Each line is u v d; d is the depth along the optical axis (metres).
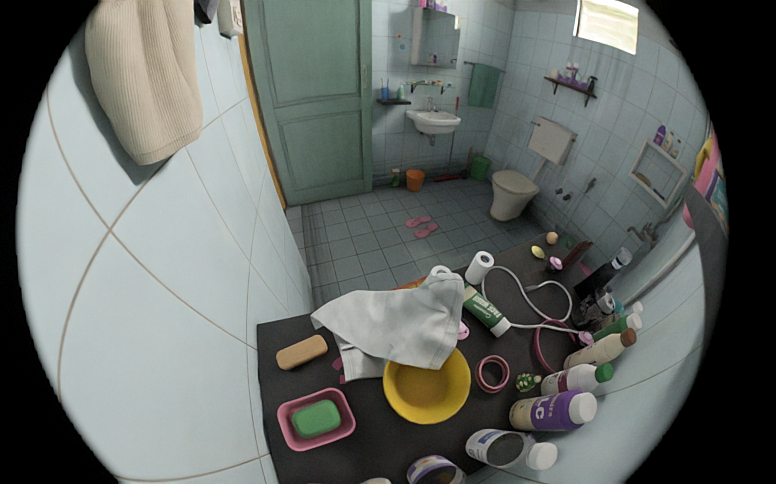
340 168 1.898
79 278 0.055
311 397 0.268
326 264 1.532
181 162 0.221
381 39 1.255
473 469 0.183
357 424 0.255
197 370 0.163
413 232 1.775
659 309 0.166
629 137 0.742
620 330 0.211
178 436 0.085
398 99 1.609
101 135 0.077
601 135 0.974
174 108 0.139
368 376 0.296
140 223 0.136
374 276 1.461
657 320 0.151
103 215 0.088
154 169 0.162
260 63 1.072
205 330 0.209
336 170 1.901
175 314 0.163
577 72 0.917
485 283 0.448
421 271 1.489
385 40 1.267
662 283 0.217
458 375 0.282
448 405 0.248
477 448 0.173
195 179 0.259
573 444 0.106
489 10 1.142
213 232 0.299
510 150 1.998
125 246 0.112
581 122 1.110
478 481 0.150
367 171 2.000
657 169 0.580
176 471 0.054
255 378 0.287
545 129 1.392
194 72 0.159
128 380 0.070
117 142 0.100
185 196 0.228
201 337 0.195
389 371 0.287
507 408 0.251
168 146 0.150
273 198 0.829
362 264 1.536
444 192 2.224
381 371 0.310
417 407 0.271
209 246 0.278
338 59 1.223
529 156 1.775
